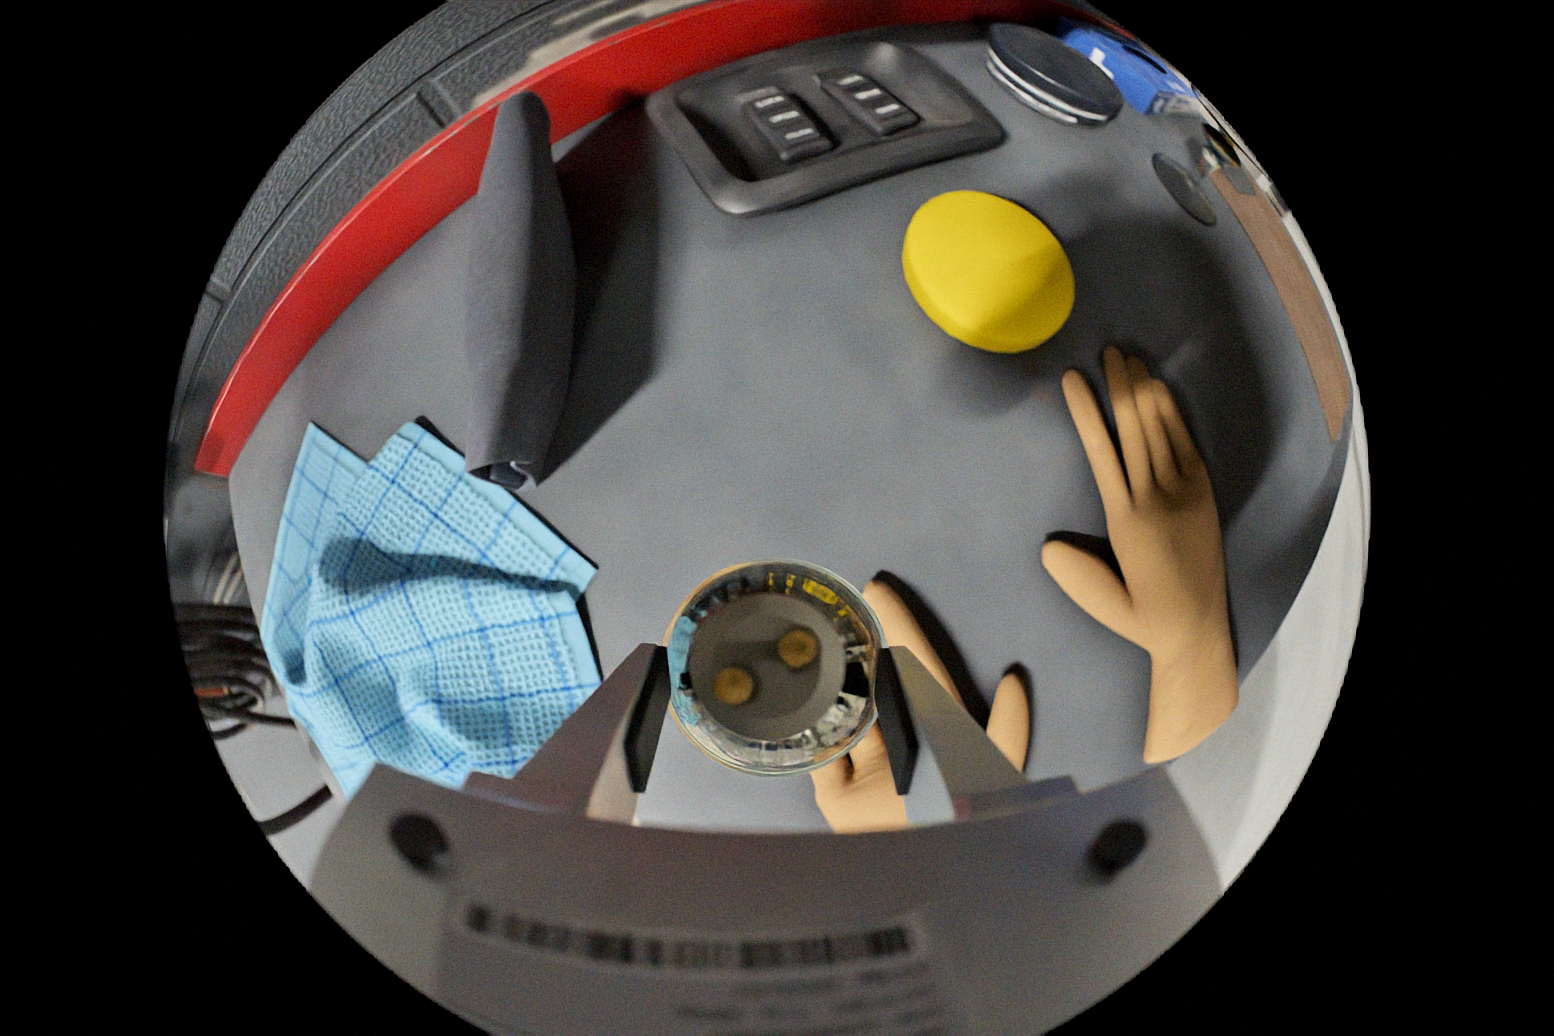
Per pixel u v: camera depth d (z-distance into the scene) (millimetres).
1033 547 282
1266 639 265
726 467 292
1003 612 280
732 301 299
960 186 300
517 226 224
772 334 296
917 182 301
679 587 288
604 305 302
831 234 300
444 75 191
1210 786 1045
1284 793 960
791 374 294
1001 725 258
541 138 238
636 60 272
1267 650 1071
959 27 318
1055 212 297
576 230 308
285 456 308
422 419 302
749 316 298
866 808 238
